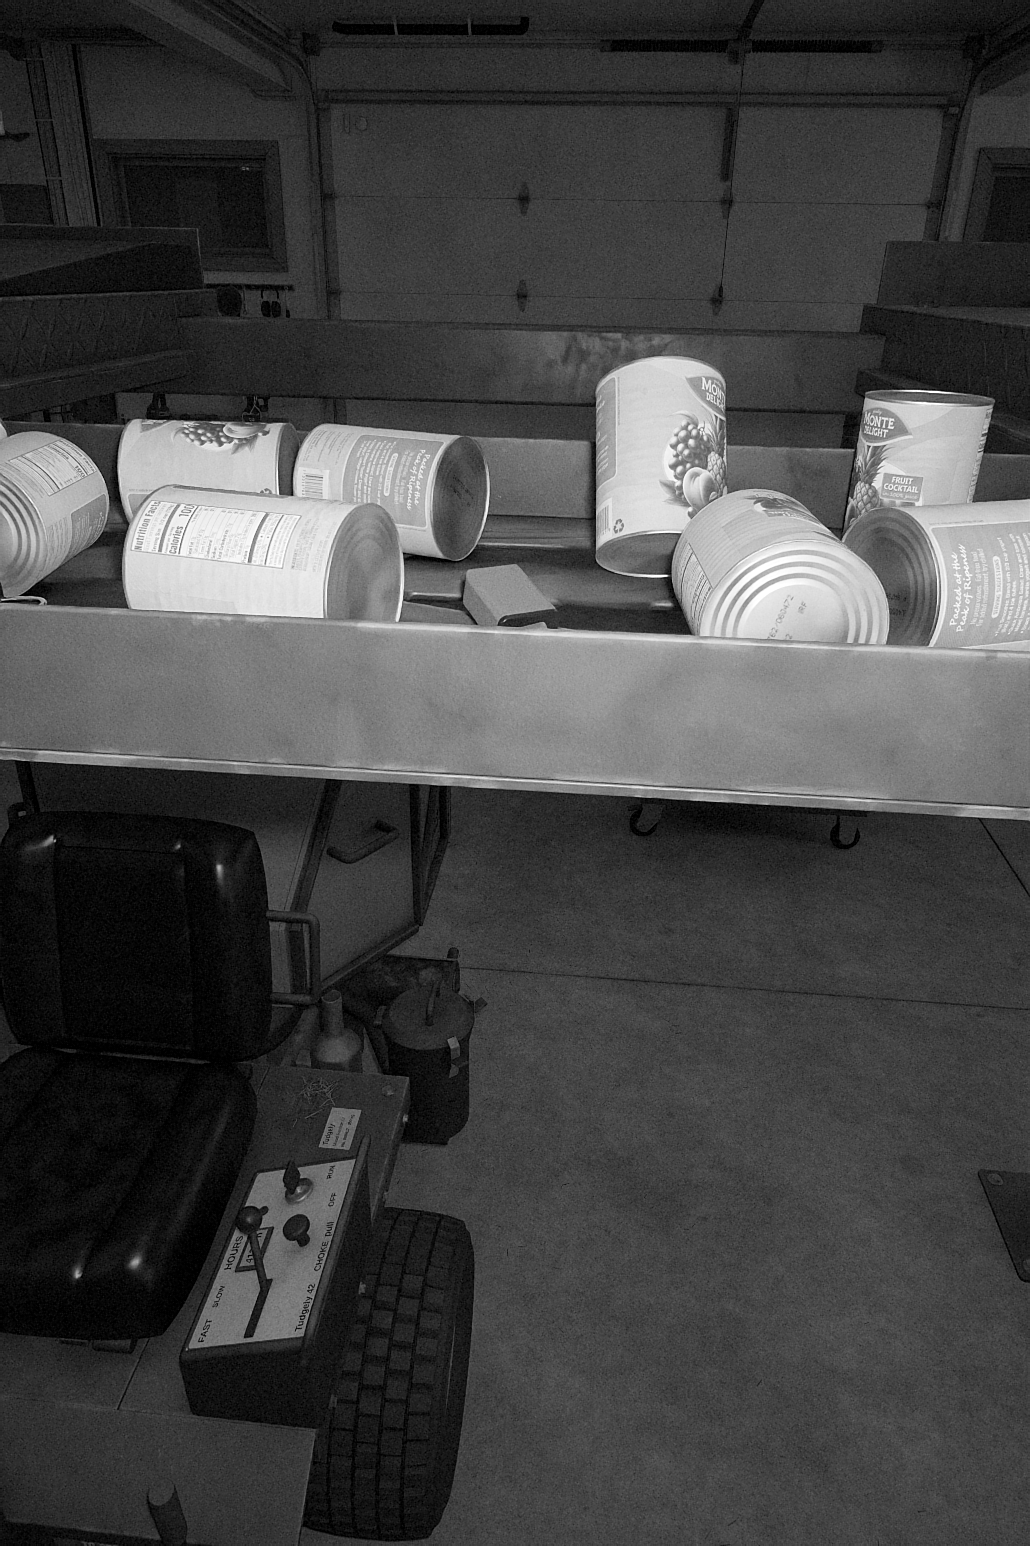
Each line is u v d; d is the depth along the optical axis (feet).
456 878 10.898
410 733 1.186
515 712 1.161
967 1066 8.438
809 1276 6.638
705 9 17.014
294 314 21.379
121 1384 4.106
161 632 1.157
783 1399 5.907
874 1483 5.505
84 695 1.203
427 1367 4.666
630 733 1.159
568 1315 6.358
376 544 1.468
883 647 1.089
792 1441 5.695
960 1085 8.237
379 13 17.729
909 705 1.113
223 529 1.399
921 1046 8.647
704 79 18.850
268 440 2.068
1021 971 9.613
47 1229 4.238
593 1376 6.010
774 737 1.145
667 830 11.924
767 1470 5.555
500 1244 6.812
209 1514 3.830
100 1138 4.726
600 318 20.684
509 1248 6.786
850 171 19.132
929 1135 7.750
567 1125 7.773
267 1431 3.959
